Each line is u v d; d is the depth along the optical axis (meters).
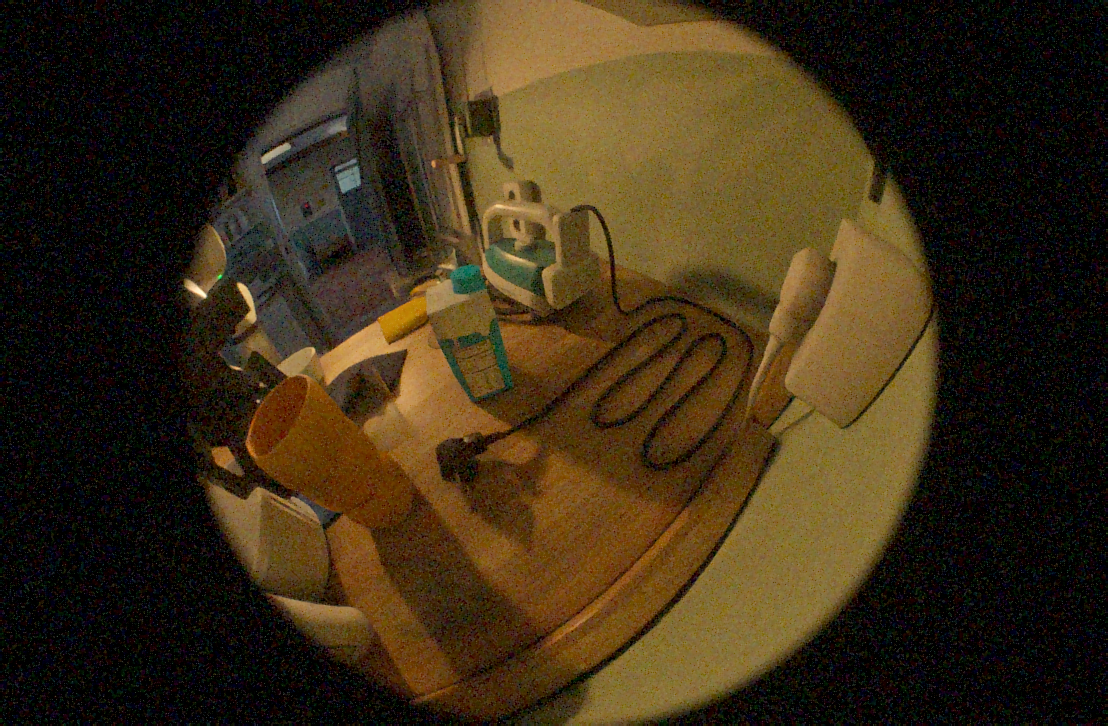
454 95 0.580
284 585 0.090
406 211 1.830
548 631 0.140
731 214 0.311
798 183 0.205
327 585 0.142
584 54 0.275
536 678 0.085
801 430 0.143
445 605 0.153
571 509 0.220
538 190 0.603
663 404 0.291
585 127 0.395
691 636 0.067
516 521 0.214
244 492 0.086
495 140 0.583
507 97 0.460
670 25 0.154
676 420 0.275
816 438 0.107
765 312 0.347
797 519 0.073
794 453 0.131
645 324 0.385
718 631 0.055
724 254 0.358
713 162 0.281
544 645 0.106
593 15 0.197
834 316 0.066
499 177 0.685
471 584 0.170
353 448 0.159
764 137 0.201
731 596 0.072
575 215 0.308
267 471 0.095
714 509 0.159
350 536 0.190
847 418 0.072
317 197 3.269
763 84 0.147
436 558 0.186
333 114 1.048
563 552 0.191
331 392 0.329
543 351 0.371
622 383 0.319
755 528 0.111
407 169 1.151
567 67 0.316
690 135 0.278
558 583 0.171
